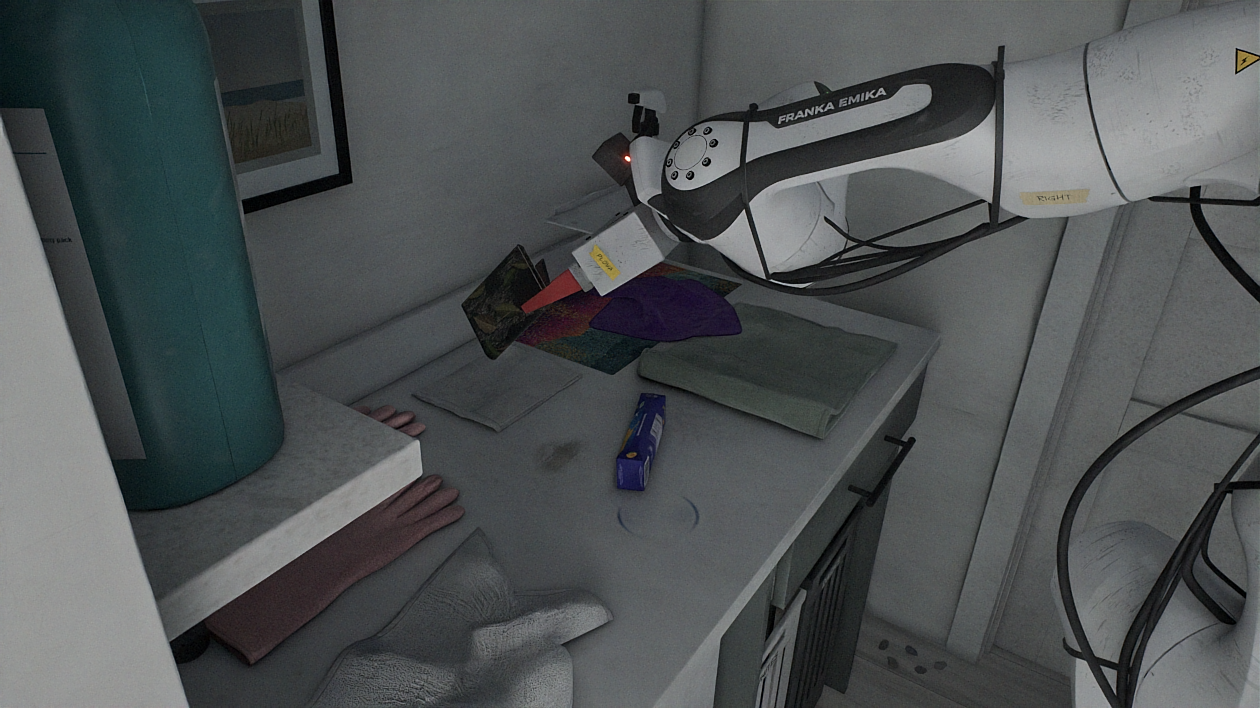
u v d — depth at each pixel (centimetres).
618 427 116.2
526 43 131.3
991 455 175.3
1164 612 55.8
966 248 162.0
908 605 201.7
